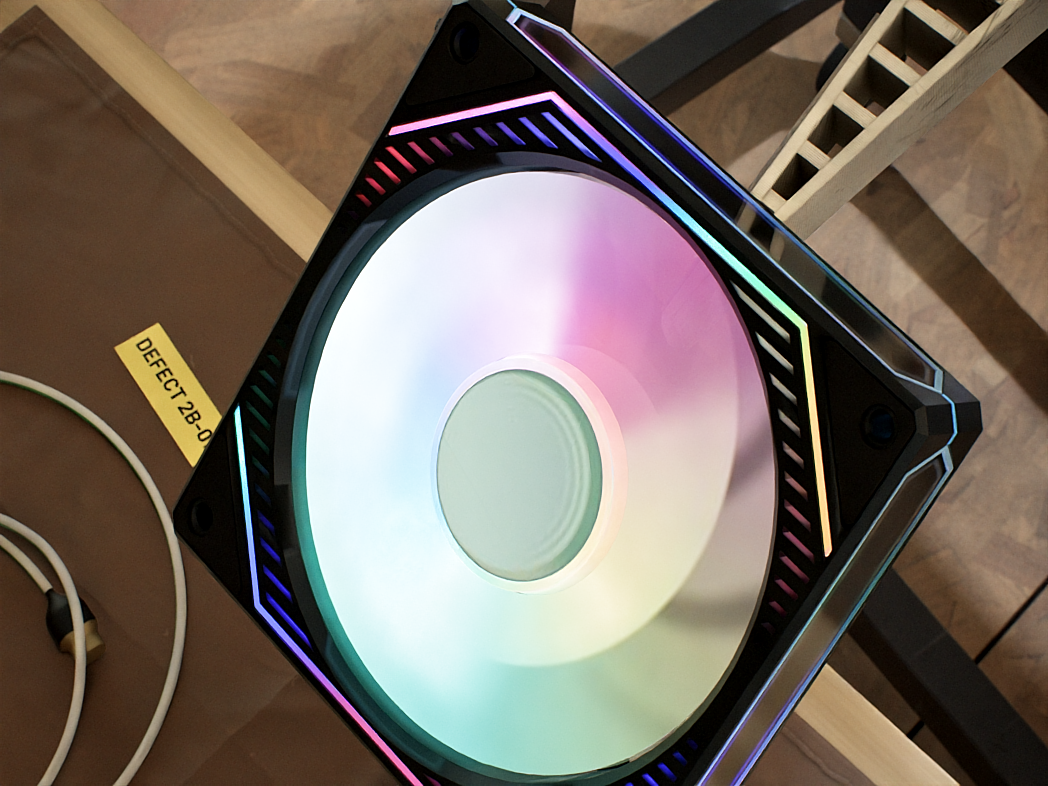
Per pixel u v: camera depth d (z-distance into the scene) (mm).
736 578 473
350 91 1937
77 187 973
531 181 495
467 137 495
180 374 939
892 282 1892
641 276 483
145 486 915
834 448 456
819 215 507
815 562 458
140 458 923
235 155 985
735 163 1930
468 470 500
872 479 451
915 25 500
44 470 919
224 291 957
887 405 449
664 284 480
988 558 1794
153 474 921
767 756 887
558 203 492
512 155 491
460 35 497
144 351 942
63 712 878
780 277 461
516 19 504
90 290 953
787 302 459
